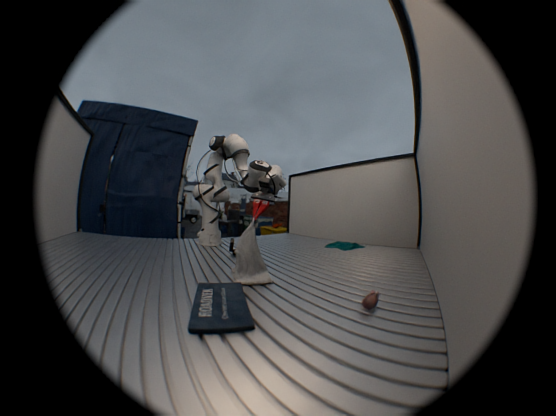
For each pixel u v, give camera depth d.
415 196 0.695
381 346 0.121
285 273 0.489
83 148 0.253
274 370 0.107
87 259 0.151
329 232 1.173
